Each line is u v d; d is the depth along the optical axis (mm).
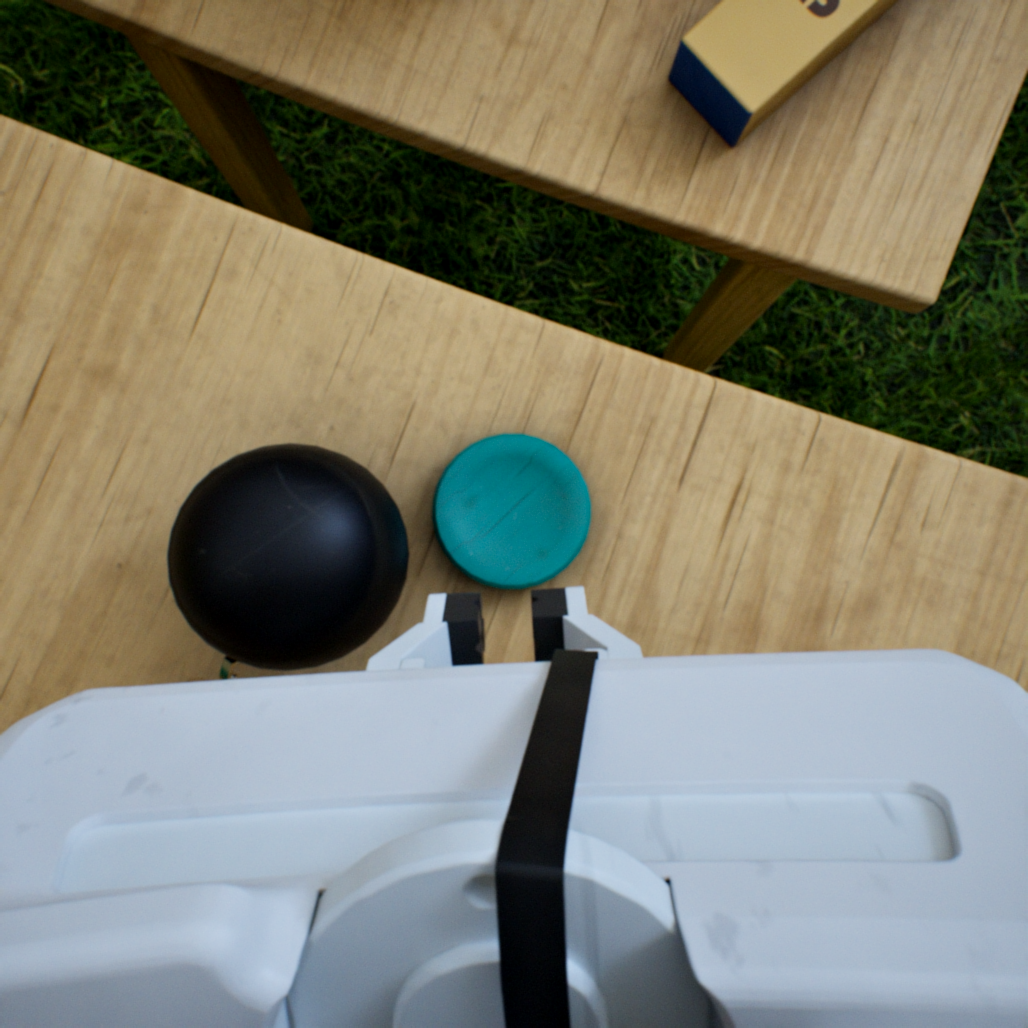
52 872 135
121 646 292
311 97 506
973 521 294
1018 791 135
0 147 308
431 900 116
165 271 304
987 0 501
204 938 110
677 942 118
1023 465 885
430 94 499
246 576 222
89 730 166
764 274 580
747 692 160
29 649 292
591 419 298
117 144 936
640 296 899
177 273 304
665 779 141
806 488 296
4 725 289
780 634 291
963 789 137
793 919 116
